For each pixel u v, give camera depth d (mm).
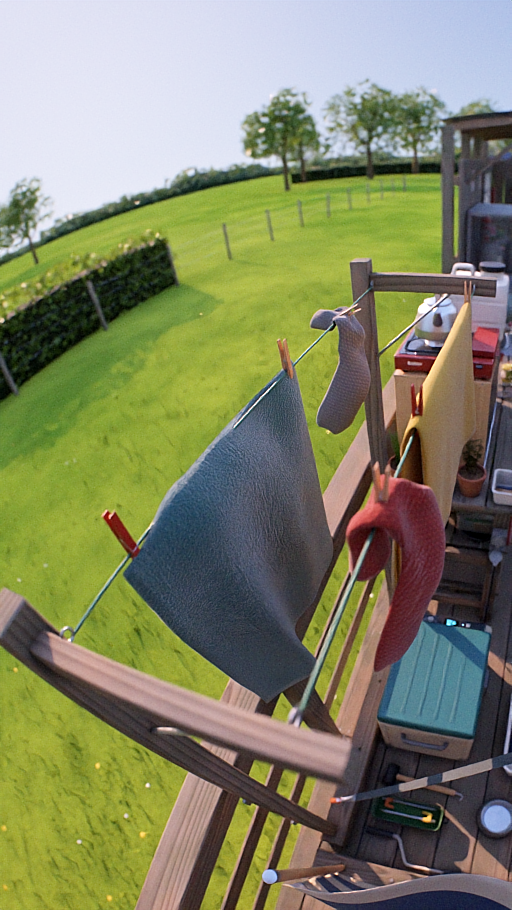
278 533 688
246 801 835
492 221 5267
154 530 437
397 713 1505
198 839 716
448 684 1577
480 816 1538
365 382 900
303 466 757
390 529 426
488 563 1888
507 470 1625
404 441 549
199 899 818
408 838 1528
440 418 595
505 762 854
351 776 272
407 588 494
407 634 548
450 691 1558
